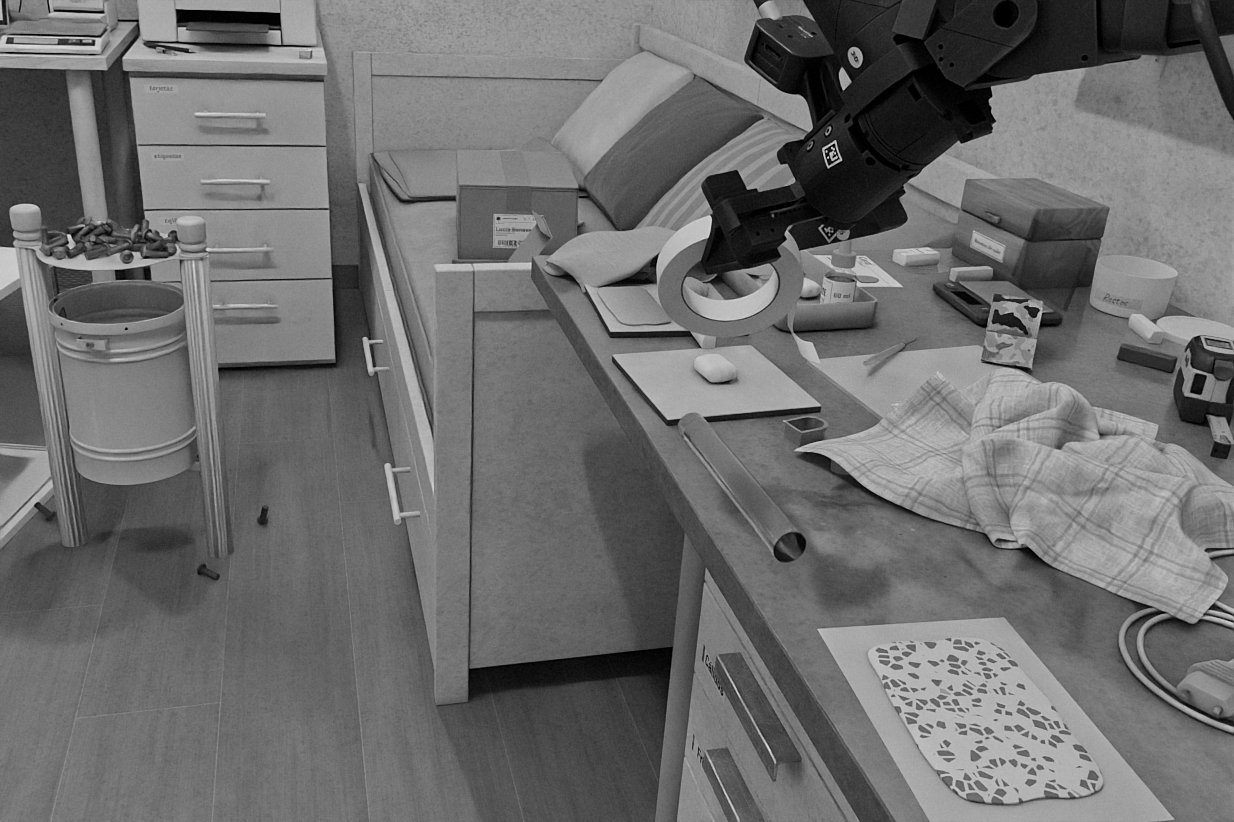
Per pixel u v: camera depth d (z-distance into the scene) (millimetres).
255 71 2544
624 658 1894
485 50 3290
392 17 3190
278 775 1603
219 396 1981
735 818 1139
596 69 3344
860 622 738
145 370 1887
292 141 2648
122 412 1898
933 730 641
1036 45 550
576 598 1744
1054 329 1283
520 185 2274
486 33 3271
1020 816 588
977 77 569
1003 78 596
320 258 2778
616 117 2965
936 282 1375
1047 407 939
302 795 1571
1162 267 1365
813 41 682
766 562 797
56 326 1874
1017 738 639
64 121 3091
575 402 1603
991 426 942
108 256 1840
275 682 1785
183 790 1566
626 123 2943
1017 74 559
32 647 1826
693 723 1337
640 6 3348
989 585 788
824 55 672
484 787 1606
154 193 2619
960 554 823
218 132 2599
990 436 915
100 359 1854
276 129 2628
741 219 671
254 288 2768
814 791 1014
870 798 604
